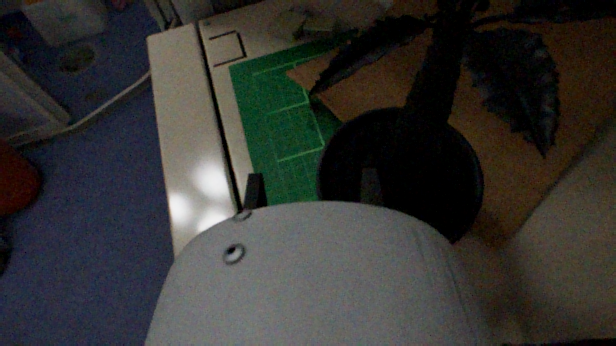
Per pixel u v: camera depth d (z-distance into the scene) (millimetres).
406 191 192
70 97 1638
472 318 70
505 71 82
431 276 72
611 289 237
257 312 64
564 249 252
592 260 247
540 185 271
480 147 290
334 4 392
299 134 317
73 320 1169
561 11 95
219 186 304
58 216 1352
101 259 1255
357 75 327
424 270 73
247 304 65
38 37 1859
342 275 68
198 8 408
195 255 81
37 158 1489
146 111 1541
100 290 1205
